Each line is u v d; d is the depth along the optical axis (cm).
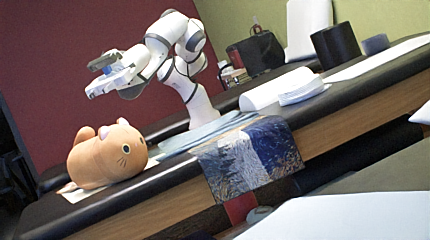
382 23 345.2
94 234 205.6
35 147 645.9
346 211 91.2
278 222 99.5
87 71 657.1
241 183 211.7
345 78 237.9
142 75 248.8
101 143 213.3
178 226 458.8
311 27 387.9
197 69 302.3
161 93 674.6
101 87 228.9
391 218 81.8
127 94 245.5
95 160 215.5
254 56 494.6
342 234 83.5
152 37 252.9
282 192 432.8
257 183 212.8
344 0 373.7
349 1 368.7
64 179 341.5
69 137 653.4
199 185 213.3
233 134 219.5
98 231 205.9
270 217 104.0
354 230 83.1
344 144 270.9
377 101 227.8
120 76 221.4
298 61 420.5
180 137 258.9
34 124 645.6
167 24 256.2
